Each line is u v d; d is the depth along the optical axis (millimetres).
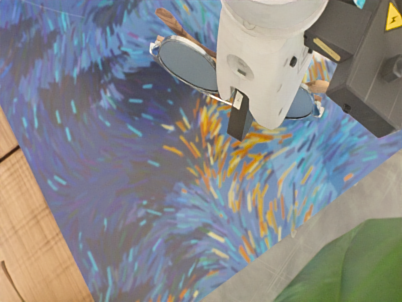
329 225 894
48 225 892
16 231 891
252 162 898
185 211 893
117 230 890
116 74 906
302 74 803
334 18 736
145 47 909
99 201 893
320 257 402
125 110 902
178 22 912
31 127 900
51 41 909
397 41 729
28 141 898
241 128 801
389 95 723
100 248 889
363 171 898
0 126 901
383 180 899
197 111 903
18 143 898
